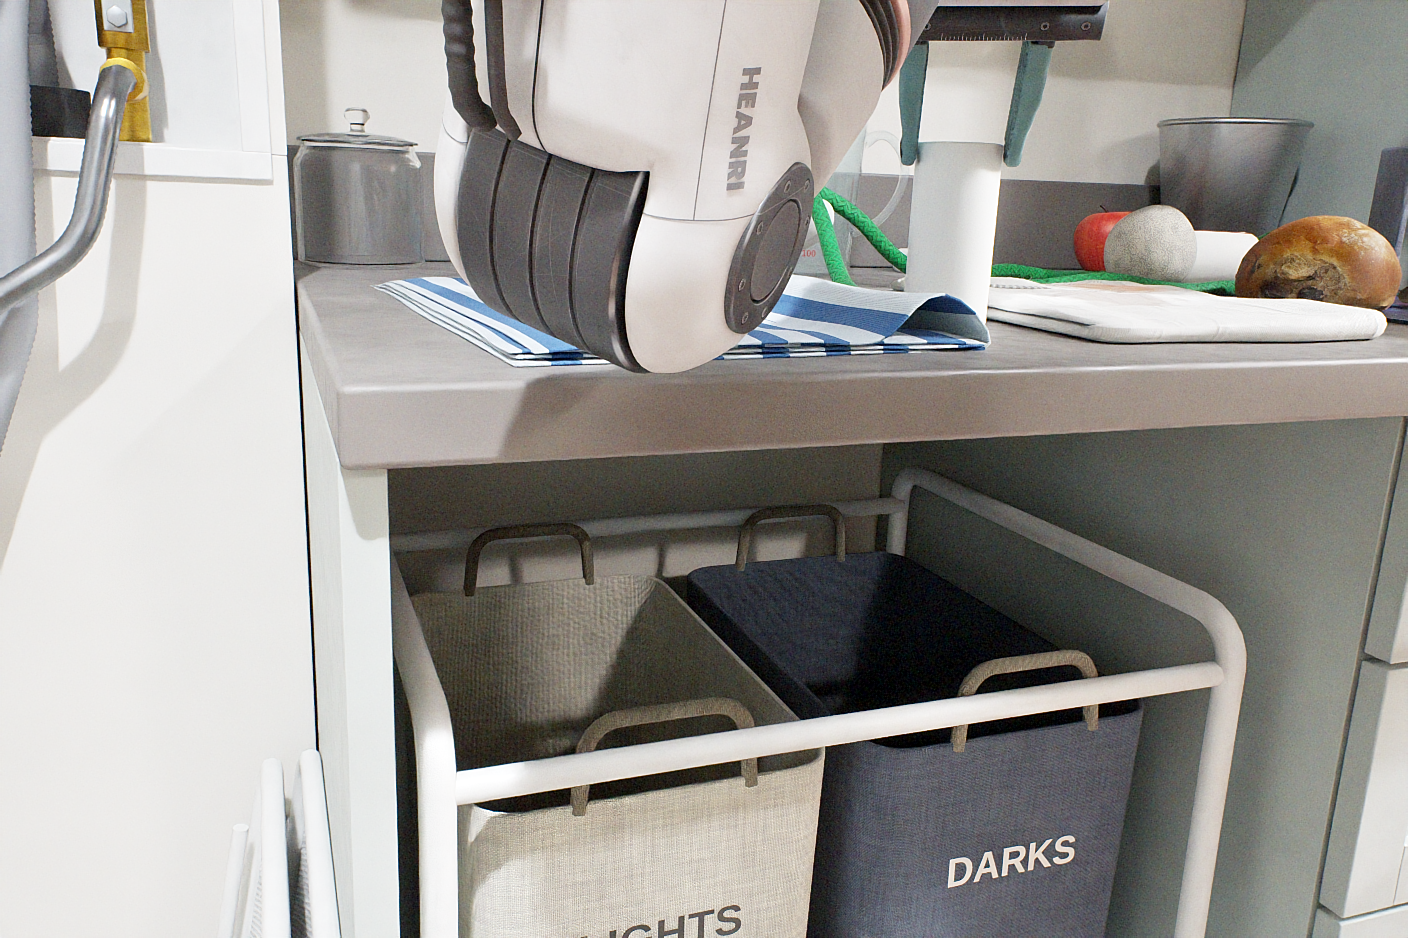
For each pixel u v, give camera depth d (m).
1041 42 0.564
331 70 0.913
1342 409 0.571
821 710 0.724
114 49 0.706
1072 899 0.755
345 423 0.396
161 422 0.724
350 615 0.432
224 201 0.707
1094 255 1.062
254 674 0.784
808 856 0.670
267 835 0.668
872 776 0.680
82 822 0.766
